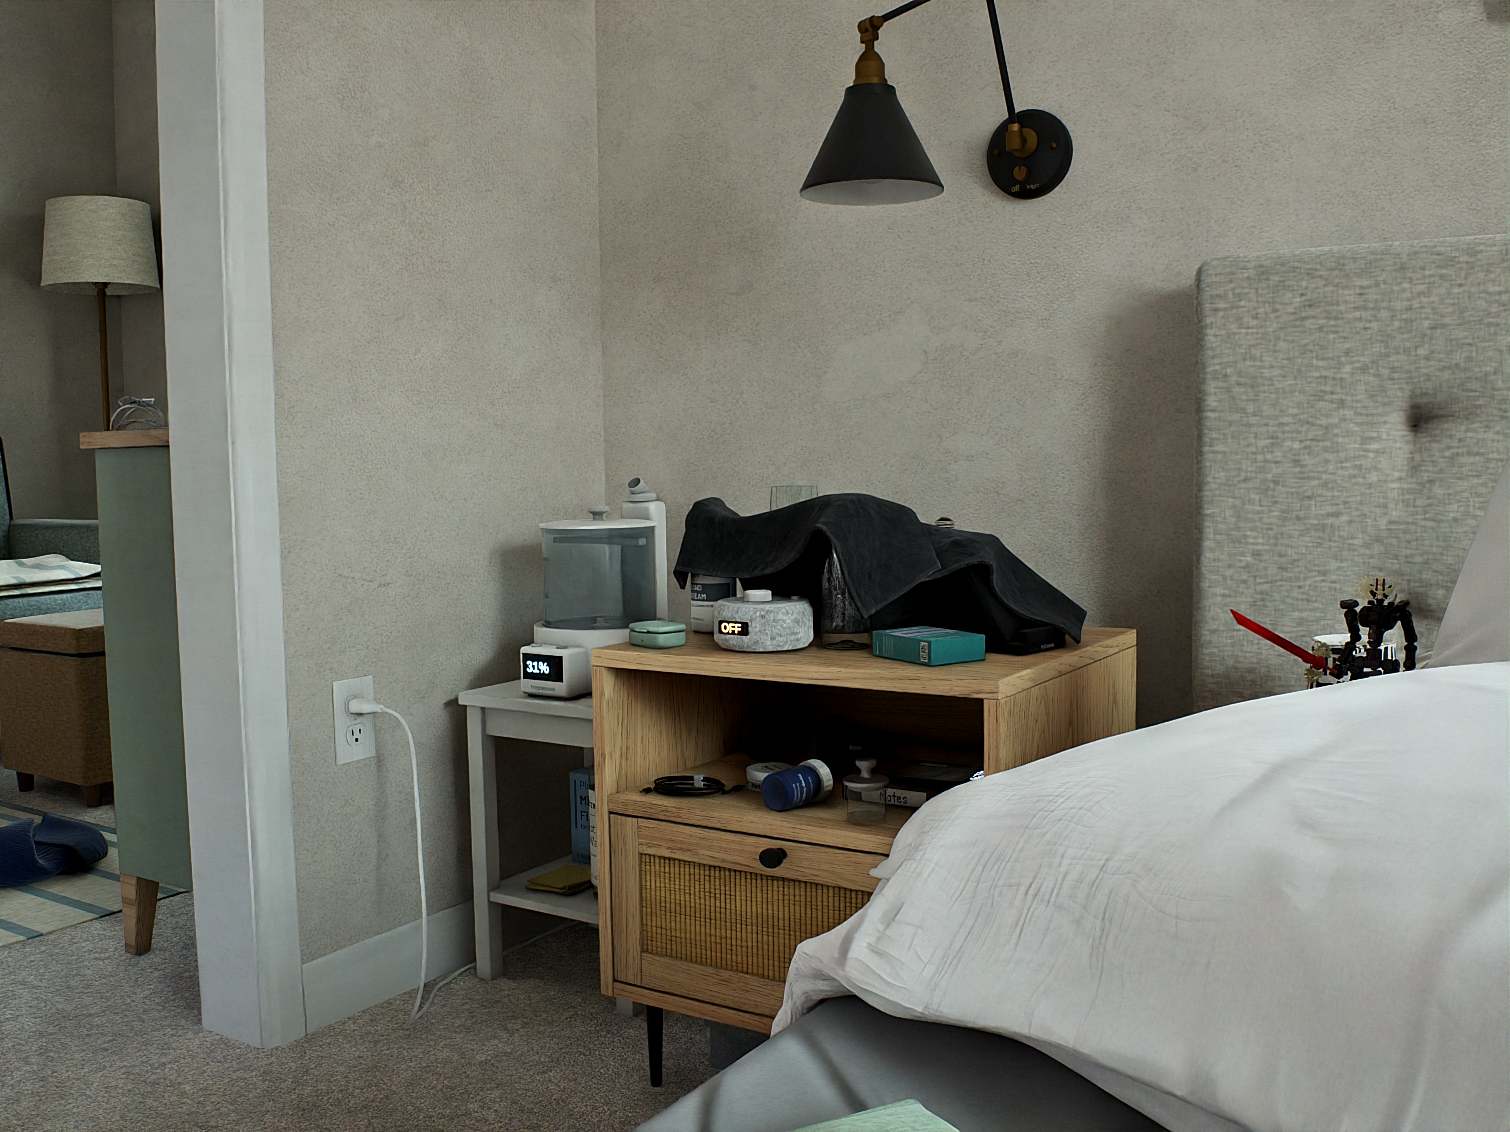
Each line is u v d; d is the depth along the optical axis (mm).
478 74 2050
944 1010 619
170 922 2264
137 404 2042
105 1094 1633
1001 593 1537
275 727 1759
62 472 4351
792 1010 766
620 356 2295
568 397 2248
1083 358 1878
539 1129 1549
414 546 1974
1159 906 555
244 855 1753
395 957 1945
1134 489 1854
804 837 1468
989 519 1969
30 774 3190
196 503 1749
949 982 625
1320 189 1698
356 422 1877
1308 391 1604
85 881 2474
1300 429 1612
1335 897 490
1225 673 1680
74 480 4386
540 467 2196
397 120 1919
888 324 2030
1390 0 1636
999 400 1947
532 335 2170
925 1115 559
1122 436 1857
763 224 2130
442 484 2017
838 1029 693
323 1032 1820
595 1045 1774
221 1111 1592
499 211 2098
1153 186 1808
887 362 2036
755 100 2121
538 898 1959
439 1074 1692
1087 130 1849
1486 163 1596
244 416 1712
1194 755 625
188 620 1777
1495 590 937
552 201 2199
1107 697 1608
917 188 1769
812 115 2070
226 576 1728
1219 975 519
